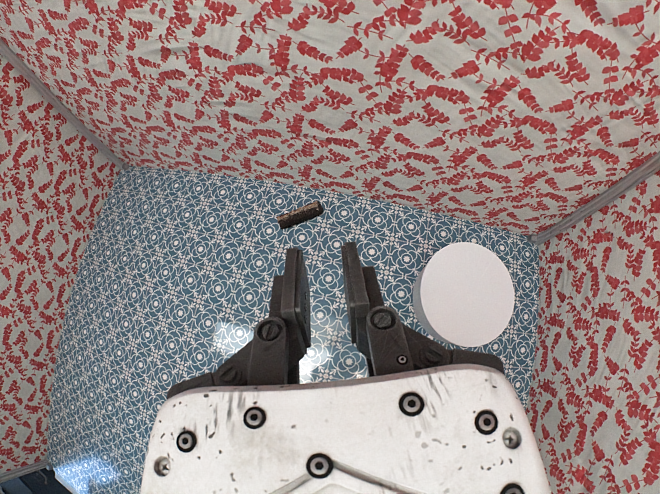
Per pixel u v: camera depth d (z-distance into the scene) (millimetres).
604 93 208
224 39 296
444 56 268
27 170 395
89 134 556
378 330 88
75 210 587
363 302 95
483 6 189
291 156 563
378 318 93
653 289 239
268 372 78
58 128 453
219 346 561
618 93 196
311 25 267
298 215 627
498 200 523
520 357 528
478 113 336
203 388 62
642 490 138
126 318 581
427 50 267
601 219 385
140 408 507
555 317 488
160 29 272
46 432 448
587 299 397
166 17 252
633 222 297
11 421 338
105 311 587
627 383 244
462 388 55
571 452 299
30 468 345
